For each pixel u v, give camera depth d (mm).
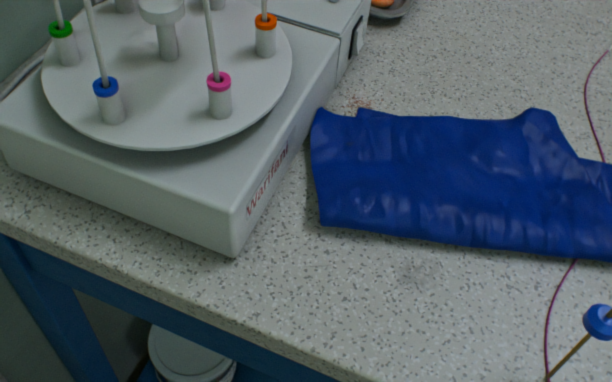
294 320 412
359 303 423
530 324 418
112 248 444
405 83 576
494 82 583
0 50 545
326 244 454
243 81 439
